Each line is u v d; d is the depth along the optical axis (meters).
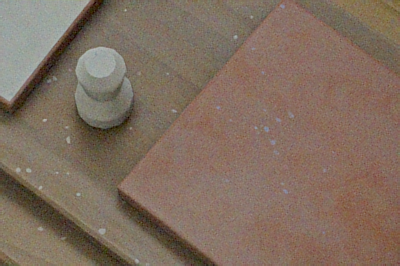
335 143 0.558
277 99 0.566
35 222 0.566
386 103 0.566
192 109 0.563
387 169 0.553
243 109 0.563
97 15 0.593
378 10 0.614
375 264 0.536
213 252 0.536
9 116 0.571
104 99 0.546
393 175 0.552
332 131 0.560
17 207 0.568
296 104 0.565
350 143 0.558
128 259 0.546
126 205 0.555
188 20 0.593
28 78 0.567
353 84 0.570
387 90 0.569
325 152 0.556
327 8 0.598
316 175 0.551
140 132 0.570
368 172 0.553
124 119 0.567
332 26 0.594
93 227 0.551
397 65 0.586
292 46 0.577
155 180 0.549
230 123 0.560
